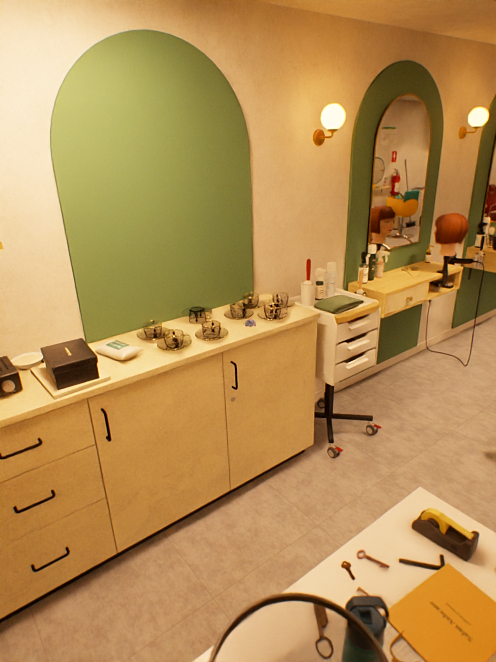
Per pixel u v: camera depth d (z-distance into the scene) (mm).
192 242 2204
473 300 4215
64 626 1763
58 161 1740
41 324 1898
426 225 3388
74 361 1613
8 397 1615
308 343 2337
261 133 2288
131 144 1890
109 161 1855
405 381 3430
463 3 2217
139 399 1804
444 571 1071
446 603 1002
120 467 1843
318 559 2007
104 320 2042
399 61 2713
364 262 2940
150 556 2048
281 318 2190
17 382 1624
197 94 2002
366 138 2730
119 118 1831
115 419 1763
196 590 1886
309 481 2463
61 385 1615
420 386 3356
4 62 1566
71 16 1647
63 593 1892
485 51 3240
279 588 1884
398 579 1081
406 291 2941
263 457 2382
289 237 2609
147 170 1963
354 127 2657
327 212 2738
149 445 1901
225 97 2088
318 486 2426
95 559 1901
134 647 1681
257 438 2308
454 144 3340
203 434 2071
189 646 1679
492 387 3312
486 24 2667
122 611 1812
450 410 3054
